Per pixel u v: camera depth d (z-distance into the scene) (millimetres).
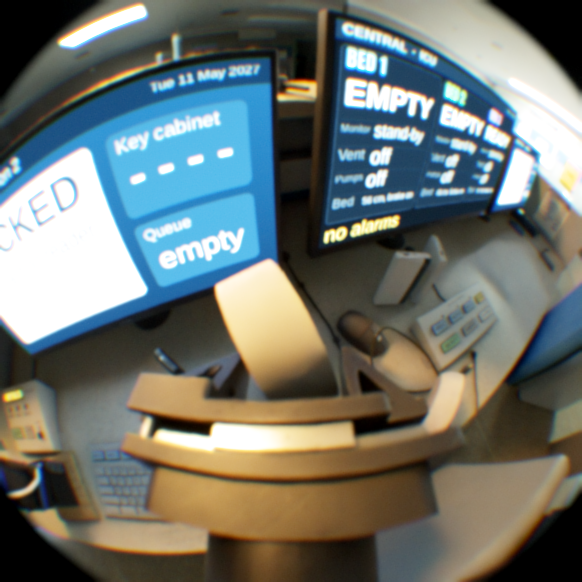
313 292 516
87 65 2030
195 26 2584
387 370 419
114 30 1081
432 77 202
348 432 59
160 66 121
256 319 97
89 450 260
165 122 167
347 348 118
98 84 2736
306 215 674
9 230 121
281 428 62
